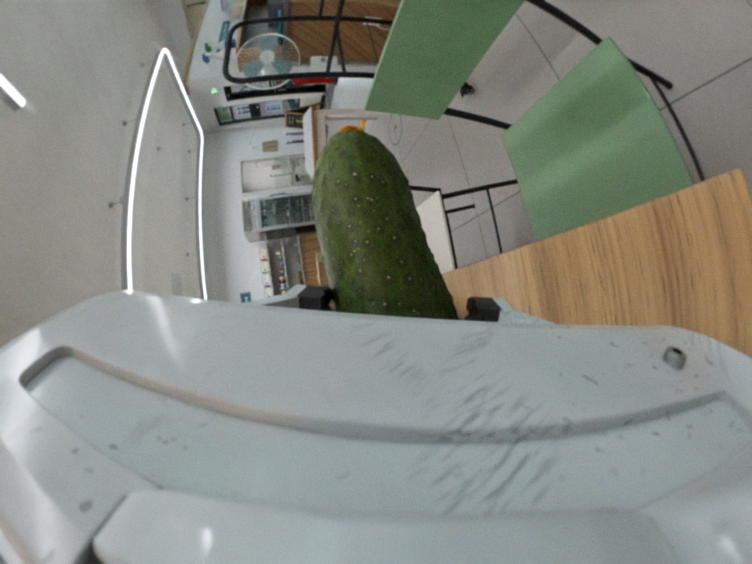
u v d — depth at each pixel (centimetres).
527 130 56.3
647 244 16.7
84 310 5.3
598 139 39.5
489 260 39.0
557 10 27.1
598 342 5.2
